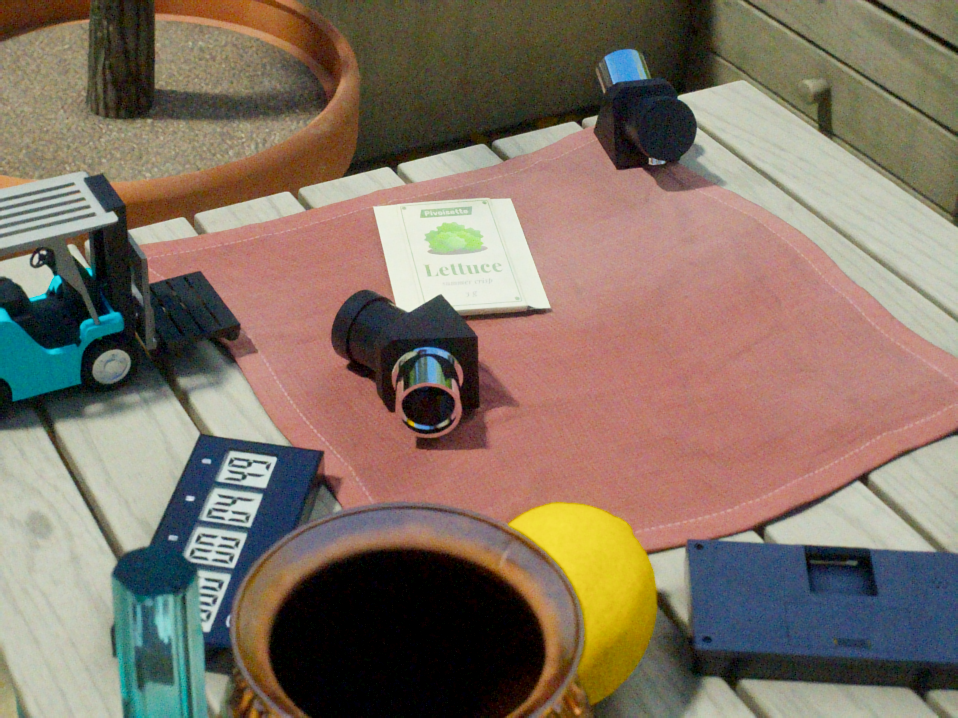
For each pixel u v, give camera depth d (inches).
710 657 29.52
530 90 104.81
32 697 29.17
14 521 32.77
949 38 86.13
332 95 75.55
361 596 26.48
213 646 29.34
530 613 24.38
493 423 35.28
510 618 26.15
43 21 80.93
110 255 35.09
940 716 29.49
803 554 31.05
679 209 42.11
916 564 30.89
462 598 26.42
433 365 34.34
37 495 33.39
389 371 35.11
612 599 27.82
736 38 101.48
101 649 30.10
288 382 36.38
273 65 77.50
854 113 93.68
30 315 34.99
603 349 37.35
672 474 34.03
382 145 101.64
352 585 26.13
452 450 34.60
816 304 38.92
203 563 30.94
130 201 65.27
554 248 40.77
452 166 43.98
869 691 29.56
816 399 36.12
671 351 37.41
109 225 34.76
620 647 27.80
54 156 70.39
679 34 108.17
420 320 35.33
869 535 32.81
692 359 37.12
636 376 36.63
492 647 26.67
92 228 34.17
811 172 44.01
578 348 37.33
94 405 35.72
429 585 26.36
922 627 29.80
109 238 34.90
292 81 76.28
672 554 32.29
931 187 89.63
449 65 101.21
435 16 99.18
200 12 81.64
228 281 39.35
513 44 102.63
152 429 35.10
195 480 32.74
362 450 34.58
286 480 32.77
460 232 40.89
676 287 39.42
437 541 25.17
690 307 38.82
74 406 35.68
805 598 30.27
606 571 28.04
